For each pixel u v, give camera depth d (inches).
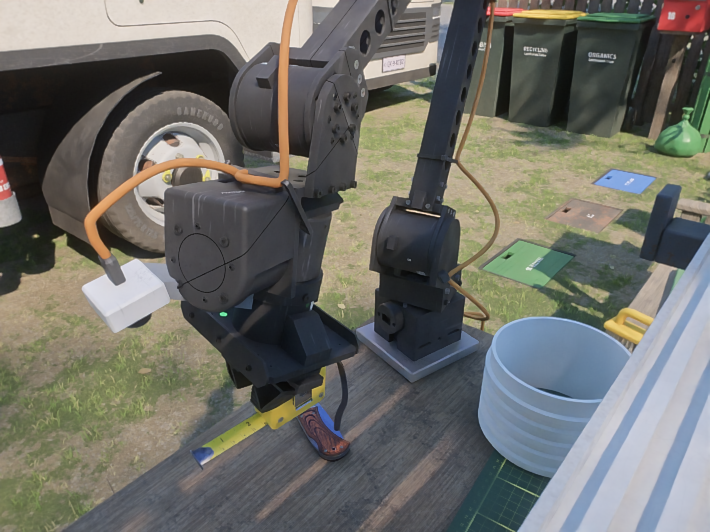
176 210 12.39
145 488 21.08
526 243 114.15
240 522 19.81
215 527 19.62
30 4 72.24
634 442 7.22
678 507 6.34
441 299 25.62
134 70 93.49
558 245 113.00
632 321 57.72
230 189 12.83
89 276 100.09
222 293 12.32
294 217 13.21
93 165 92.50
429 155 24.73
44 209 128.30
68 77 108.45
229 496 20.79
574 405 19.74
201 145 107.35
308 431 23.23
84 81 94.82
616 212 129.61
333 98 13.08
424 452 22.78
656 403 7.89
